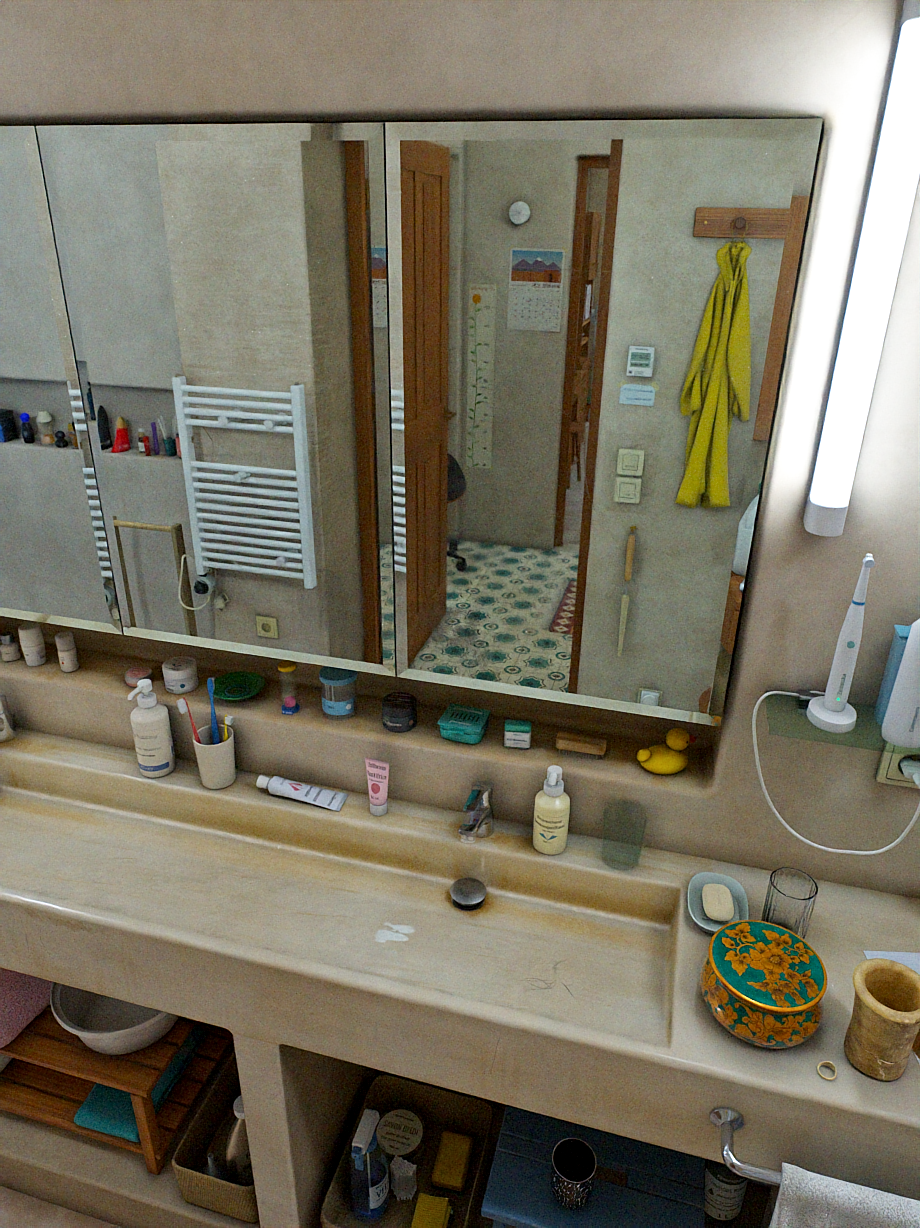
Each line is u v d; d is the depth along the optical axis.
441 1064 1.175
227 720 1.497
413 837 1.443
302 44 1.064
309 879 1.446
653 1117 1.104
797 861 1.354
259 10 1.062
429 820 1.475
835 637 1.189
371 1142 1.493
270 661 1.653
